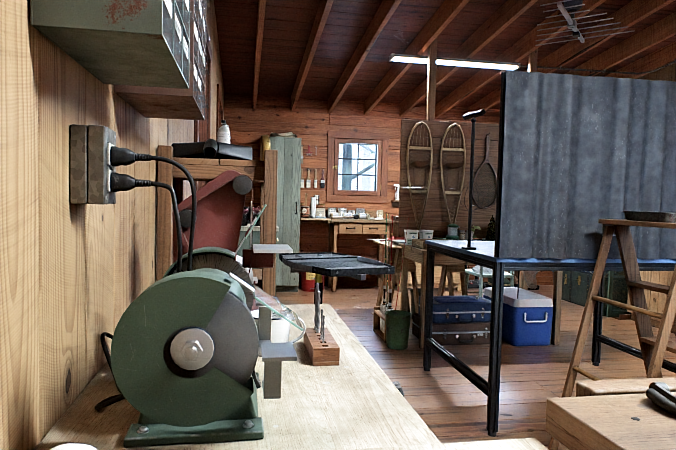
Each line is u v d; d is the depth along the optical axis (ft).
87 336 2.727
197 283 1.845
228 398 1.886
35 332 2.033
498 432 8.101
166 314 1.831
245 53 16.205
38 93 2.045
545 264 7.936
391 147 21.521
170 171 4.746
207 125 11.201
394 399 2.599
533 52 14.714
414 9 13.250
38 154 2.056
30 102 1.952
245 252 3.747
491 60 16.694
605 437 1.514
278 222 19.497
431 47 14.174
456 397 9.513
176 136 6.173
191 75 3.215
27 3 1.912
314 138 20.932
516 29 14.389
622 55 15.132
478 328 13.070
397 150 21.574
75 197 2.400
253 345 1.944
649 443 1.476
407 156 14.039
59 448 1.251
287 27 14.329
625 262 7.541
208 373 1.868
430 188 14.311
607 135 7.852
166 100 3.374
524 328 12.988
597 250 7.908
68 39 2.087
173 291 1.831
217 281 1.857
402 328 12.415
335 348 3.099
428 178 14.285
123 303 3.541
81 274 2.605
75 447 1.262
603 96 7.805
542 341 13.109
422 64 17.072
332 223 19.846
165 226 4.764
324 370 3.014
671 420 1.639
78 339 2.573
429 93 14.233
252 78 18.497
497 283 7.827
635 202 7.988
